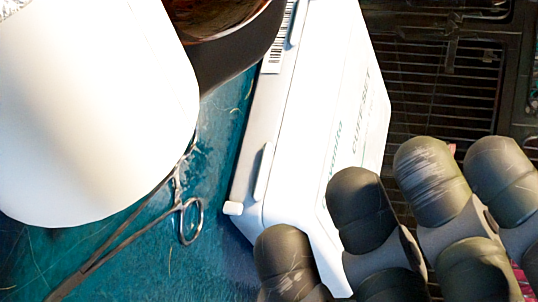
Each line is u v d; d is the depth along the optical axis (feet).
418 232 0.612
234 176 1.794
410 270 0.633
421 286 0.631
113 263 1.372
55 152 0.808
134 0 0.794
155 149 0.885
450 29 8.078
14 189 0.854
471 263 0.574
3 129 0.768
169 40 0.882
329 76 1.831
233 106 1.793
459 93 8.798
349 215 0.651
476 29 8.102
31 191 0.854
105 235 1.340
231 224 1.843
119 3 0.768
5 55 0.701
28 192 0.856
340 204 0.655
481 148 0.544
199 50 1.300
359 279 0.644
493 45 8.028
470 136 9.302
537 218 0.521
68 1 0.708
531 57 7.708
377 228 0.646
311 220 1.750
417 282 0.628
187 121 0.926
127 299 1.427
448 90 8.808
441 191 0.602
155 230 1.504
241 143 1.825
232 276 1.877
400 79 8.858
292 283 0.649
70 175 0.839
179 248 1.605
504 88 7.619
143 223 1.459
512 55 7.824
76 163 0.830
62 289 1.218
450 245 0.594
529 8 8.125
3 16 0.678
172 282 1.589
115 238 1.353
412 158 0.611
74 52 0.741
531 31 7.949
